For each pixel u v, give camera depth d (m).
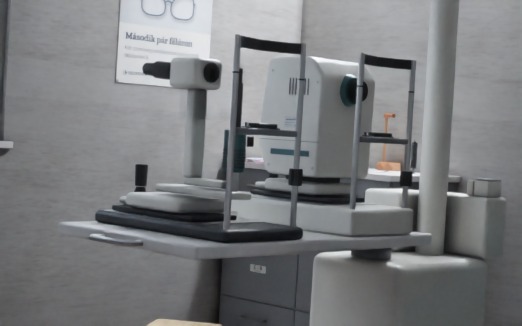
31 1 4.002
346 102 2.962
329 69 2.937
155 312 4.541
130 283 4.433
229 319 4.721
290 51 2.614
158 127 4.489
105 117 4.286
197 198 2.642
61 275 4.180
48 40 4.068
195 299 4.703
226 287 4.737
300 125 2.623
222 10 4.711
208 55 4.663
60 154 4.141
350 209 2.788
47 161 4.100
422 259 3.266
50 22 4.069
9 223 3.994
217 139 4.739
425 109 3.427
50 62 4.081
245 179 4.672
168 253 2.431
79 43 4.172
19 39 3.975
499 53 4.357
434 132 3.400
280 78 3.004
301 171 2.624
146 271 4.491
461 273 3.287
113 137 4.322
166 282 4.575
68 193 4.180
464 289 3.305
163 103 4.501
